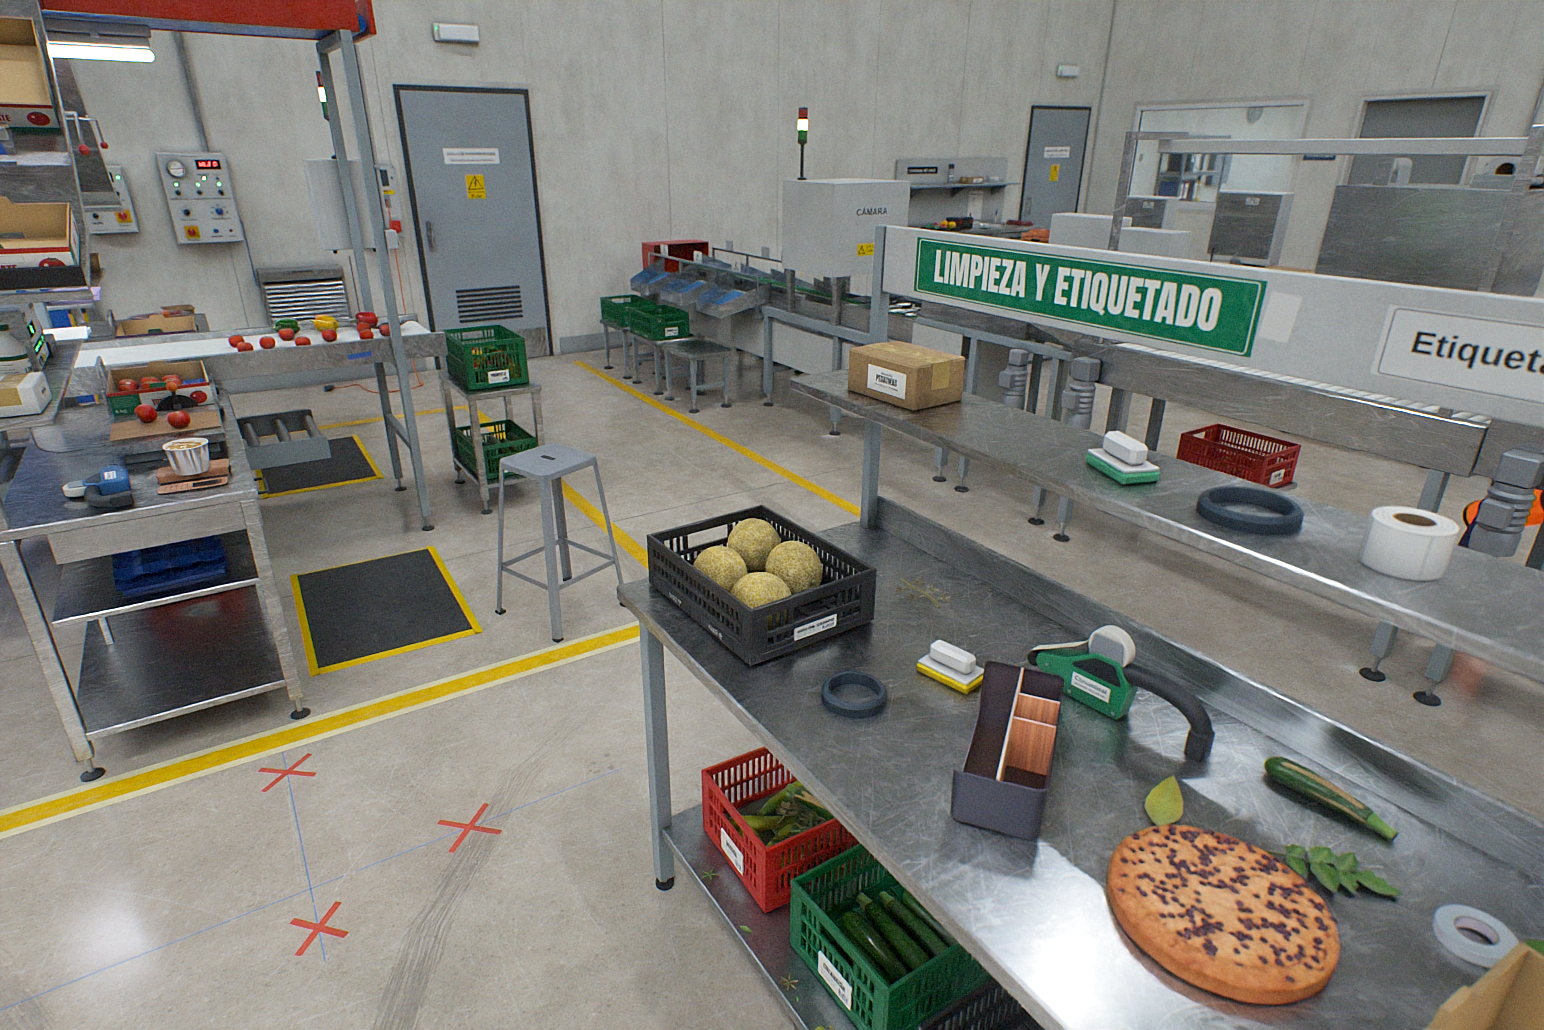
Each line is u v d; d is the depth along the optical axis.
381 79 6.315
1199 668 1.503
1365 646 3.303
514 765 2.655
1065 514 4.100
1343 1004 0.987
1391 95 7.850
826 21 8.029
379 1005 1.926
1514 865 1.171
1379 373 1.156
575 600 3.605
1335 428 3.030
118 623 3.135
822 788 1.309
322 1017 1.901
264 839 2.378
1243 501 1.288
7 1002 1.940
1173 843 1.168
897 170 8.976
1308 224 8.639
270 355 3.676
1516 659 0.920
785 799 2.142
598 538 4.166
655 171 7.628
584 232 7.471
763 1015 1.903
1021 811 1.192
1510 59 7.152
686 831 2.129
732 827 1.973
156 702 2.699
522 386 4.342
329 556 3.978
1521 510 2.583
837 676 1.540
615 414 6.050
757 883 1.902
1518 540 2.624
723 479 4.897
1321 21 8.198
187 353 3.730
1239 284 1.284
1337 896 1.126
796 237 5.471
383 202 3.684
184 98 5.767
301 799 2.520
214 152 5.943
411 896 2.199
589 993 1.951
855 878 1.996
